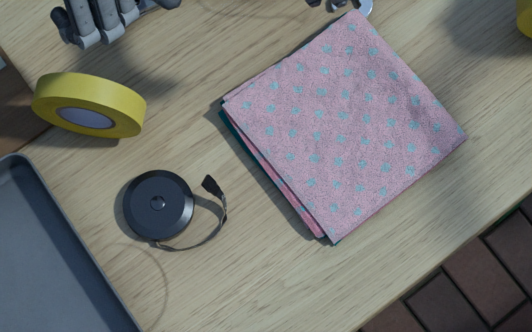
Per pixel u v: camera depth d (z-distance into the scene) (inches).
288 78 31.07
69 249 30.06
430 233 30.33
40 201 30.48
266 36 32.16
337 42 31.30
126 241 30.22
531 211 55.74
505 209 30.63
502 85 31.72
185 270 29.98
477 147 31.12
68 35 26.18
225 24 32.27
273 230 30.34
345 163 30.34
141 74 31.77
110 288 29.56
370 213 30.12
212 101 31.51
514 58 31.99
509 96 31.61
